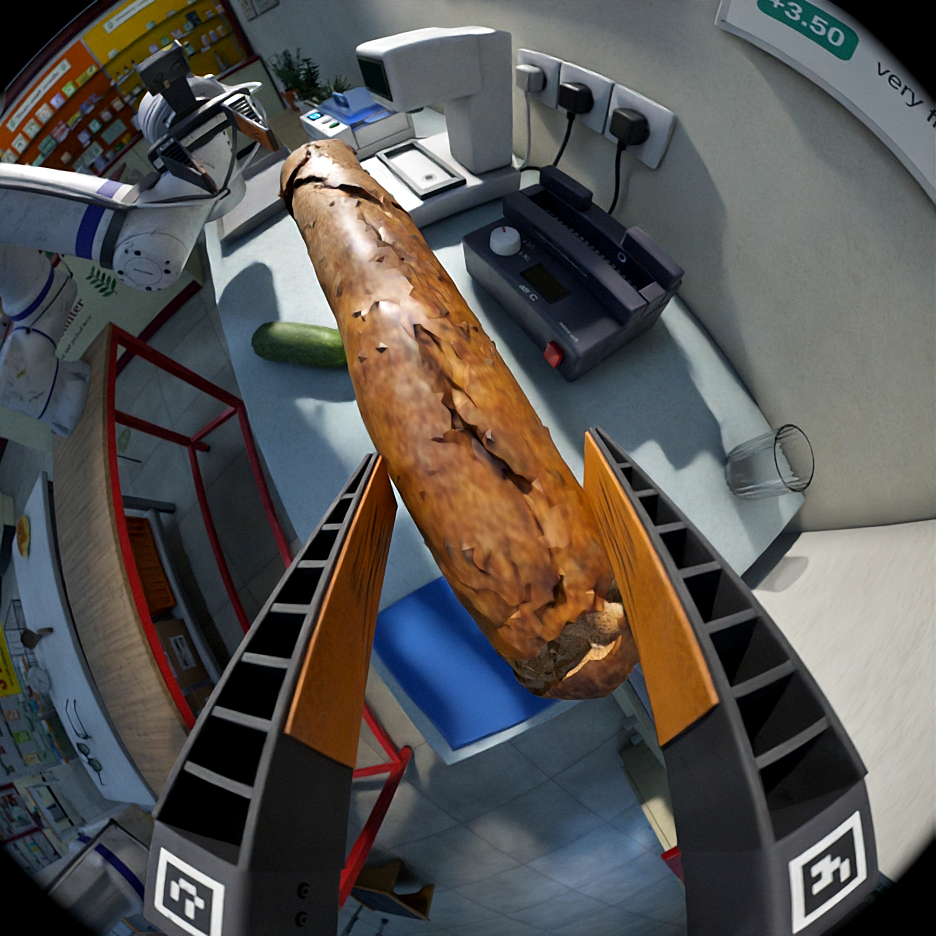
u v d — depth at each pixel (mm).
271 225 462
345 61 535
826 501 287
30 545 542
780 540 383
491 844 954
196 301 1526
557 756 1031
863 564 192
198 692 899
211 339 1454
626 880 806
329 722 50
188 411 1394
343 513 90
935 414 98
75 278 809
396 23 290
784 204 161
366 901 742
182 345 1476
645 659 61
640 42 127
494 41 177
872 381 167
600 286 289
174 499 1324
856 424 206
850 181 80
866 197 76
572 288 315
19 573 537
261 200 480
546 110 315
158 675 397
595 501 99
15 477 1624
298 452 383
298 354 367
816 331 213
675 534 63
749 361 331
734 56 73
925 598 86
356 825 1006
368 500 91
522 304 332
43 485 575
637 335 356
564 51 198
